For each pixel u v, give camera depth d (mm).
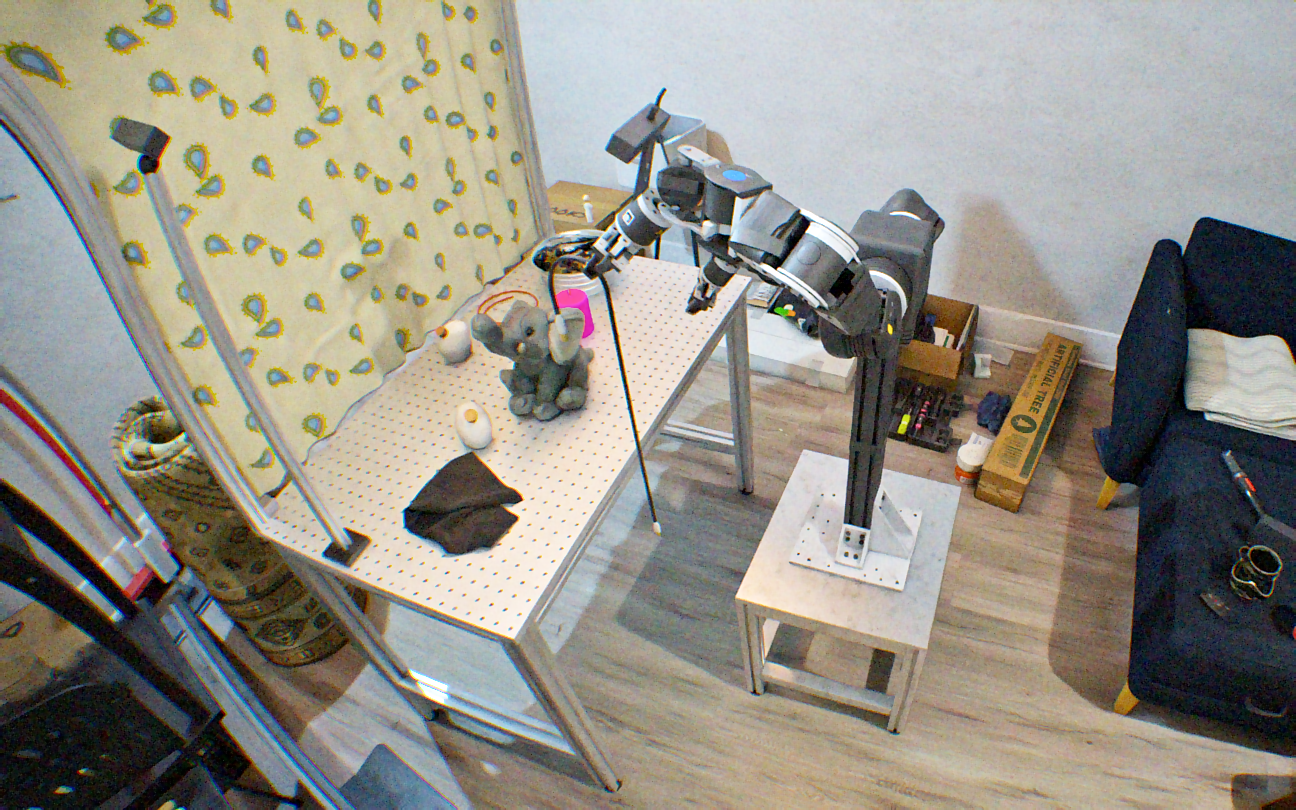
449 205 1363
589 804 1406
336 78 991
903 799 1512
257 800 1191
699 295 1320
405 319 1303
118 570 1410
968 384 2701
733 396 1889
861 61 2317
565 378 1246
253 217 893
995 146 2412
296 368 1035
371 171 1138
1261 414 1965
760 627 1475
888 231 1004
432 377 1297
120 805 873
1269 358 2123
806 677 1585
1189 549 1619
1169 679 1509
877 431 1247
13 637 1086
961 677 1769
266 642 1397
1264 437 1973
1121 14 2044
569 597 1807
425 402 1243
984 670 1791
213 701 1099
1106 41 2107
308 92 937
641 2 2322
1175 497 1761
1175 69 2111
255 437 971
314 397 1087
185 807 816
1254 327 2335
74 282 1210
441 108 1272
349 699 1465
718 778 1499
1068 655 1847
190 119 718
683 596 1861
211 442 841
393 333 1276
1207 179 2312
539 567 1010
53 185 537
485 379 1312
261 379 963
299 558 998
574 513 1097
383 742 1407
